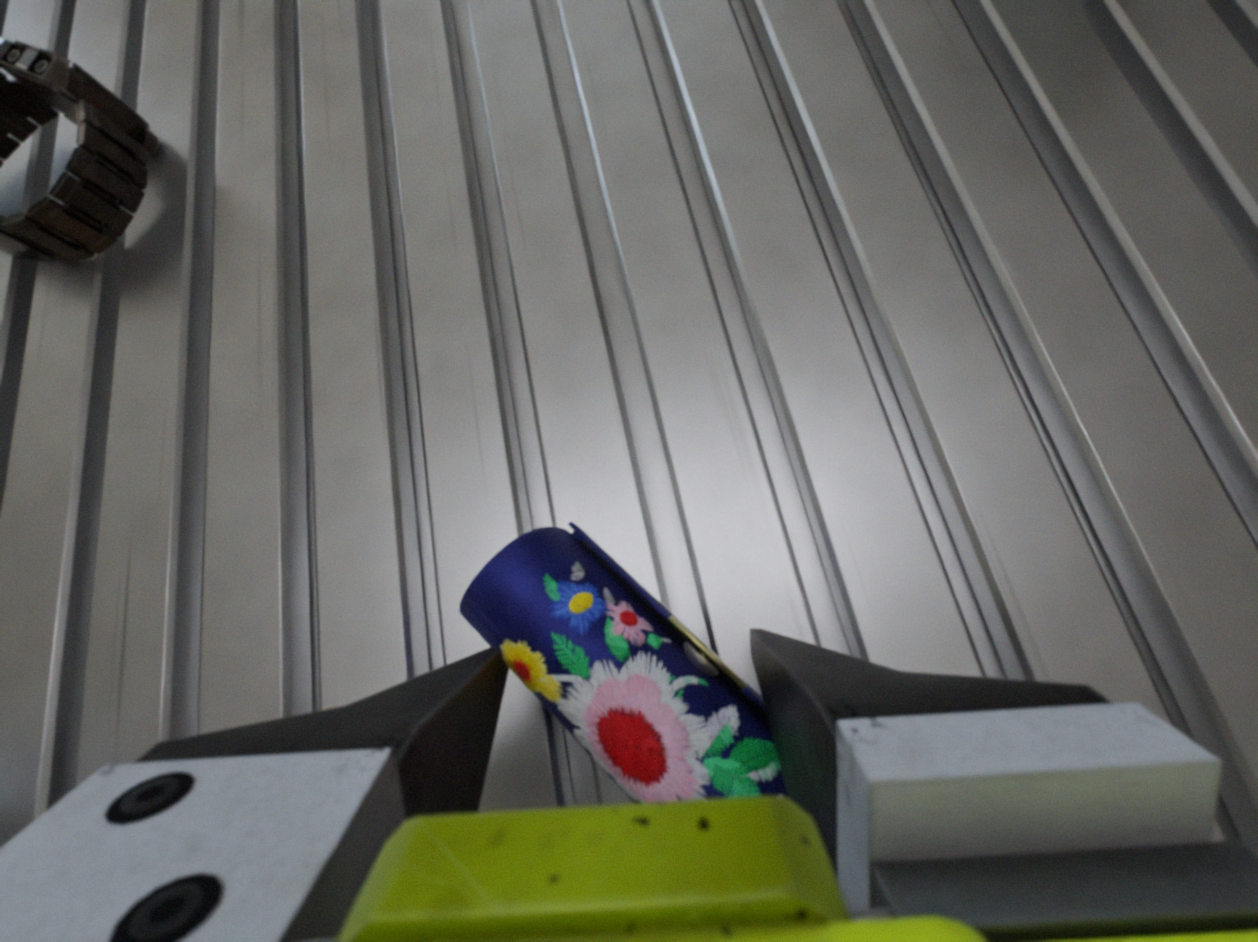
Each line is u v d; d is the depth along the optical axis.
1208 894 0.061
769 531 0.156
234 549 0.175
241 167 0.222
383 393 0.184
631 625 0.130
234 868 0.060
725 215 0.188
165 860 0.062
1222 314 0.158
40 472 0.192
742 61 0.206
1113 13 0.194
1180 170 0.173
